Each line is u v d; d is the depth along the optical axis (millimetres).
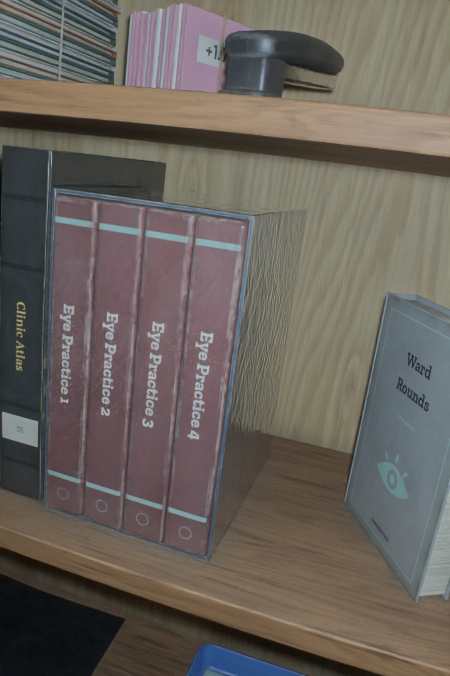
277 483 535
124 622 748
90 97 320
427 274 545
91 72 524
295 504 503
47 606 753
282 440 624
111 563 400
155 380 388
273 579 405
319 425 616
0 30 401
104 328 391
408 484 413
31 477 457
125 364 392
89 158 433
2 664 654
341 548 449
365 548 452
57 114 329
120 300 382
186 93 303
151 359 385
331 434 614
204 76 441
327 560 432
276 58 334
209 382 375
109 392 402
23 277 412
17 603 750
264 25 535
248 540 445
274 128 294
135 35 458
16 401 442
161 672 678
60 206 379
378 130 279
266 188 572
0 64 405
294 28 527
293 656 701
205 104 301
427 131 272
